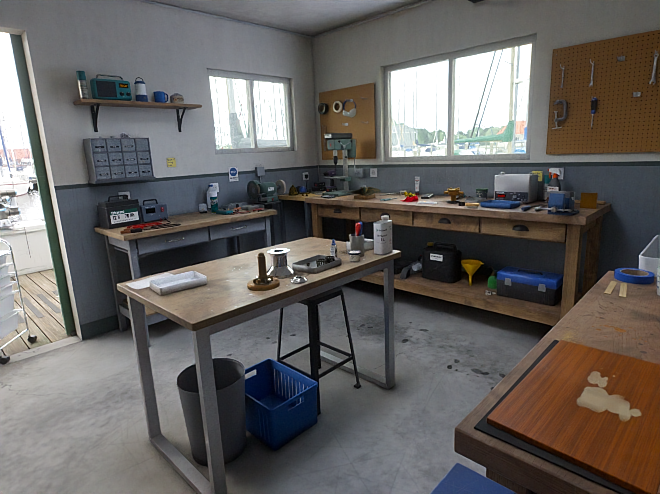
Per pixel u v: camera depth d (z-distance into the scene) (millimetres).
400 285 3498
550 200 2415
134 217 3133
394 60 3807
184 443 1978
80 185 3049
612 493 580
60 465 1871
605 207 2714
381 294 3873
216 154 3811
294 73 4348
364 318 3342
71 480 1780
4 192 4894
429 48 3549
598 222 2813
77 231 3070
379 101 4004
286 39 4224
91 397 2399
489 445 687
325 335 3066
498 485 575
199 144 3680
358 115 4182
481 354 2686
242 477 1753
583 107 2824
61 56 2875
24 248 5123
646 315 1151
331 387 2390
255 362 2716
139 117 3291
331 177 4055
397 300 3702
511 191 3036
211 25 3632
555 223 2554
